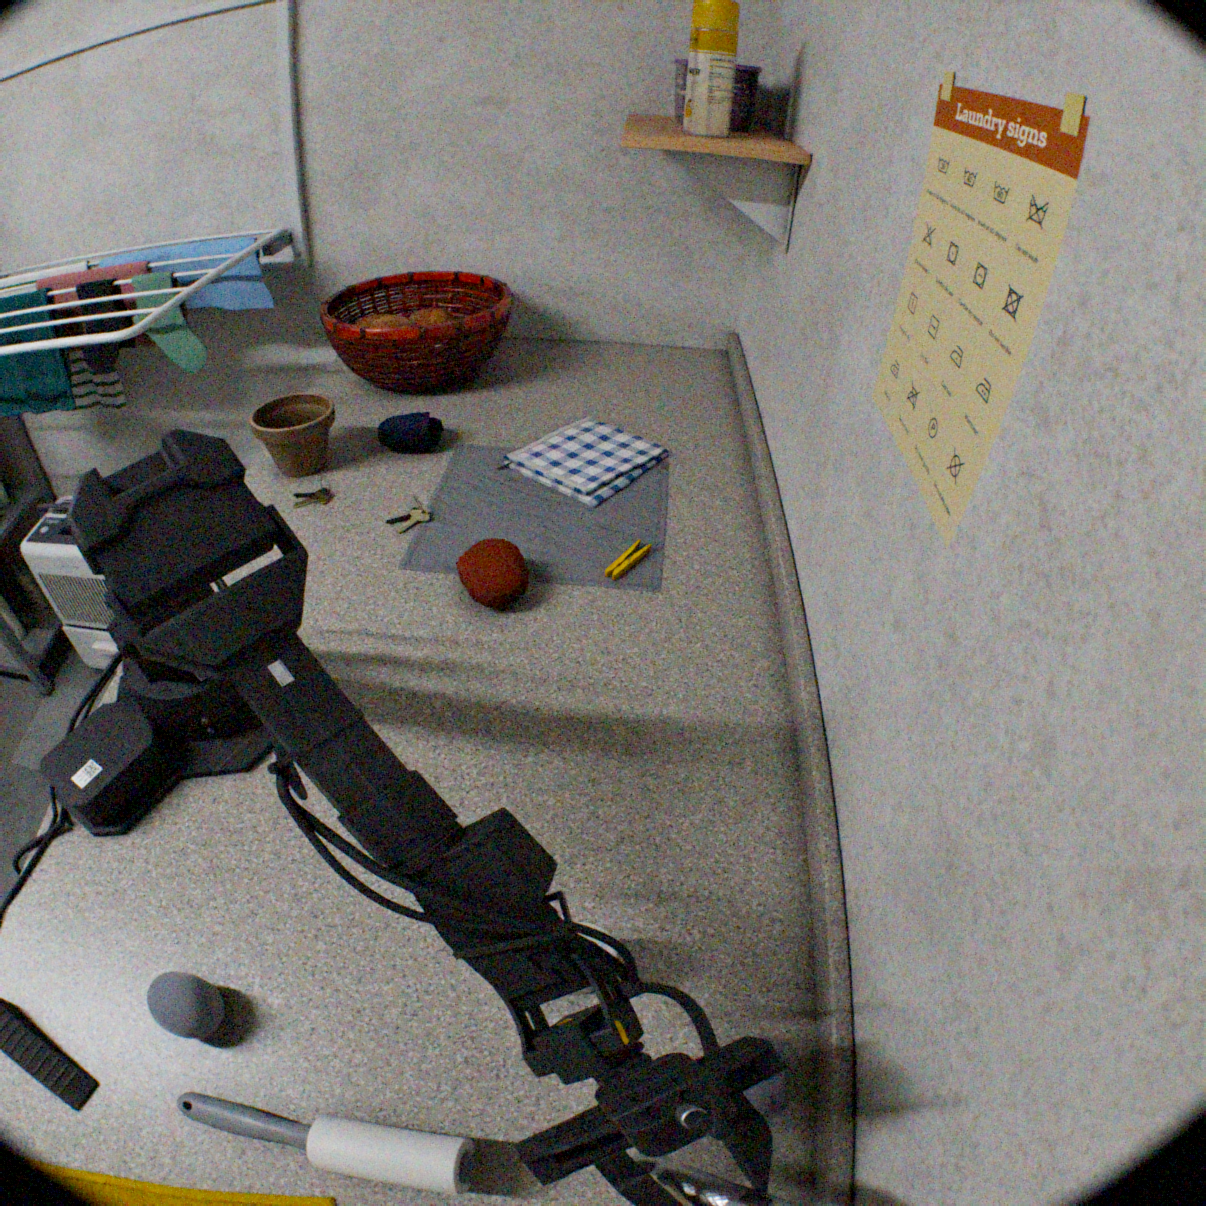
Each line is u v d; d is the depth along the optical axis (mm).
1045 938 256
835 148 653
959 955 329
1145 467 238
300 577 367
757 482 989
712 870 583
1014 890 295
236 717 653
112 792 557
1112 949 207
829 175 686
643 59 939
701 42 682
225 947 498
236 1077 410
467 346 1085
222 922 516
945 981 334
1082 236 263
